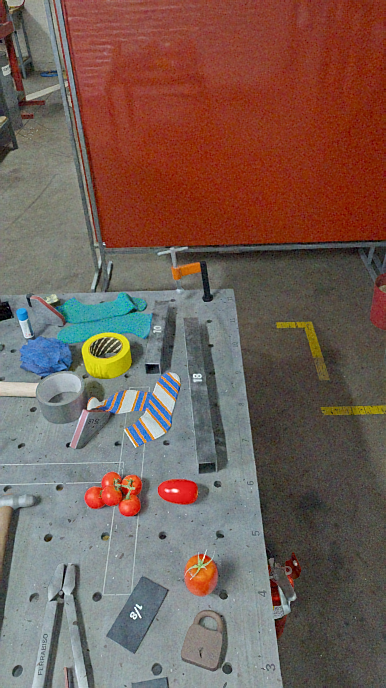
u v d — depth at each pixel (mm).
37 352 1148
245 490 911
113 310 1345
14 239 3507
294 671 1422
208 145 2492
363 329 2604
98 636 730
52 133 5353
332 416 2152
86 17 2130
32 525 871
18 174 4463
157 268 3142
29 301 1372
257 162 2551
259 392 2277
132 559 818
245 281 2993
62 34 2163
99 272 3098
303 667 1429
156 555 822
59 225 3653
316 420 2137
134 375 1157
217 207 2715
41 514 887
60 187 4202
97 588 784
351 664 1430
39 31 7488
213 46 2204
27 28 7461
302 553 1687
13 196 4089
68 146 5007
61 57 7719
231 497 901
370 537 1723
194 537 844
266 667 692
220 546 830
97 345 1193
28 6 7278
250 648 711
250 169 2575
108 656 710
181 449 988
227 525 859
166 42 2193
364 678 1403
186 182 2620
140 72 2272
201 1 2093
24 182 4313
